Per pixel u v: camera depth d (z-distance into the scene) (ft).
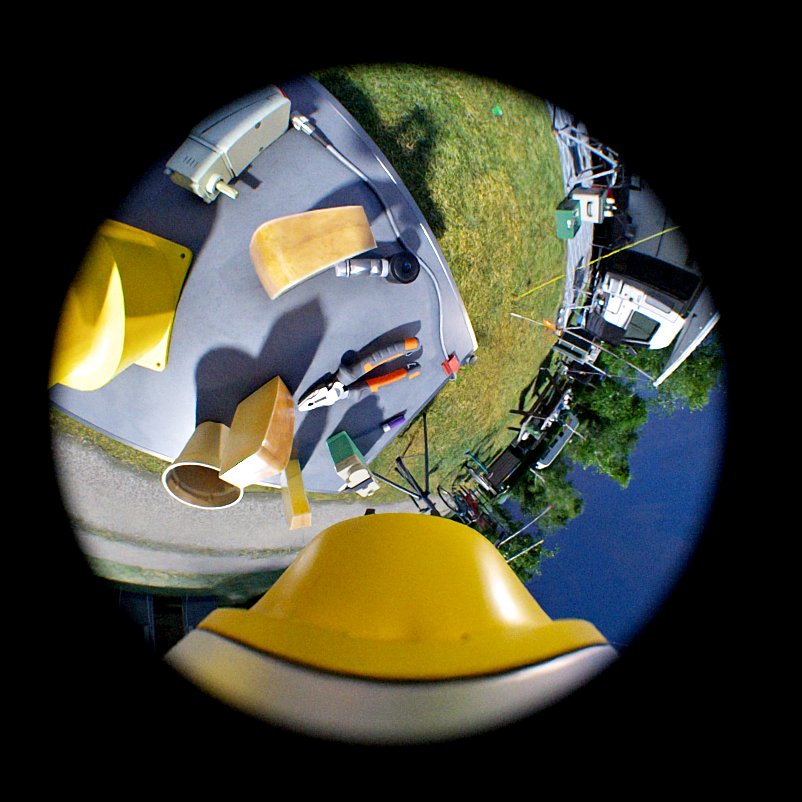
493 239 2.558
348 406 0.884
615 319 7.284
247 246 0.313
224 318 0.395
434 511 0.256
